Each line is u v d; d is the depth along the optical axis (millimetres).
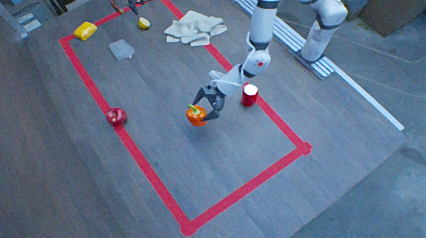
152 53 1271
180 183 1000
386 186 1771
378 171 1820
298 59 1223
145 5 1418
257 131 1082
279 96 1148
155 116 1125
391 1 2039
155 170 1025
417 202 1711
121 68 1239
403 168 1820
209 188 989
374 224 1667
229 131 1085
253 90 1031
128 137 1087
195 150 1055
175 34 1281
